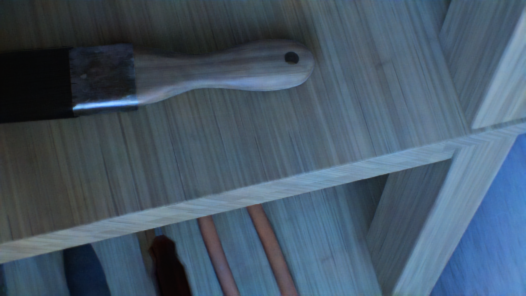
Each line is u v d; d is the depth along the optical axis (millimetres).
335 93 828
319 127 819
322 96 827
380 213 1117
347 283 1181
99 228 800
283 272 1167
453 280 1195
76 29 836
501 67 746
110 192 799
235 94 825
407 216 1028
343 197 1209
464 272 1154
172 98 822
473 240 1107
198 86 816
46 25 836
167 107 820
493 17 735
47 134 810
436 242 1029
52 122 813
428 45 842
